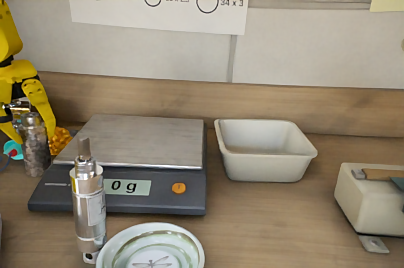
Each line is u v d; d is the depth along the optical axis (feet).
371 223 1.281
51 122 1.499
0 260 1.135
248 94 2.085
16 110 1.836
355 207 1.306
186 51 2.076
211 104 2.113
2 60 1.254
